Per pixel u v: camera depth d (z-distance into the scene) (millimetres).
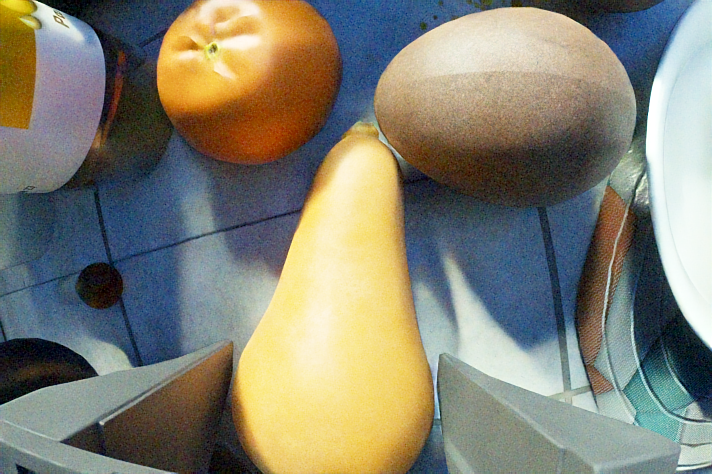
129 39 161
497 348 144
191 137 114
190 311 167
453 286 145
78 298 160
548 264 138
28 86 81
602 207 129
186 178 161
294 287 110
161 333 171
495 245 141
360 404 92
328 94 117
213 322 165
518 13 85
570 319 138
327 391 92
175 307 168
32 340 92
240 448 147
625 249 129
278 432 91
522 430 65
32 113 85
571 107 77
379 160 119
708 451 126
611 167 90
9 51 71
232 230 159
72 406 51
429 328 148
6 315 198
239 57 99
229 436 149
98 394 59
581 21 126
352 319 102
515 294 141
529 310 141
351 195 113
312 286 107
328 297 104
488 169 92
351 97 145
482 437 81
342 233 111
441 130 93
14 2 73
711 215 115
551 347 140
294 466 89
